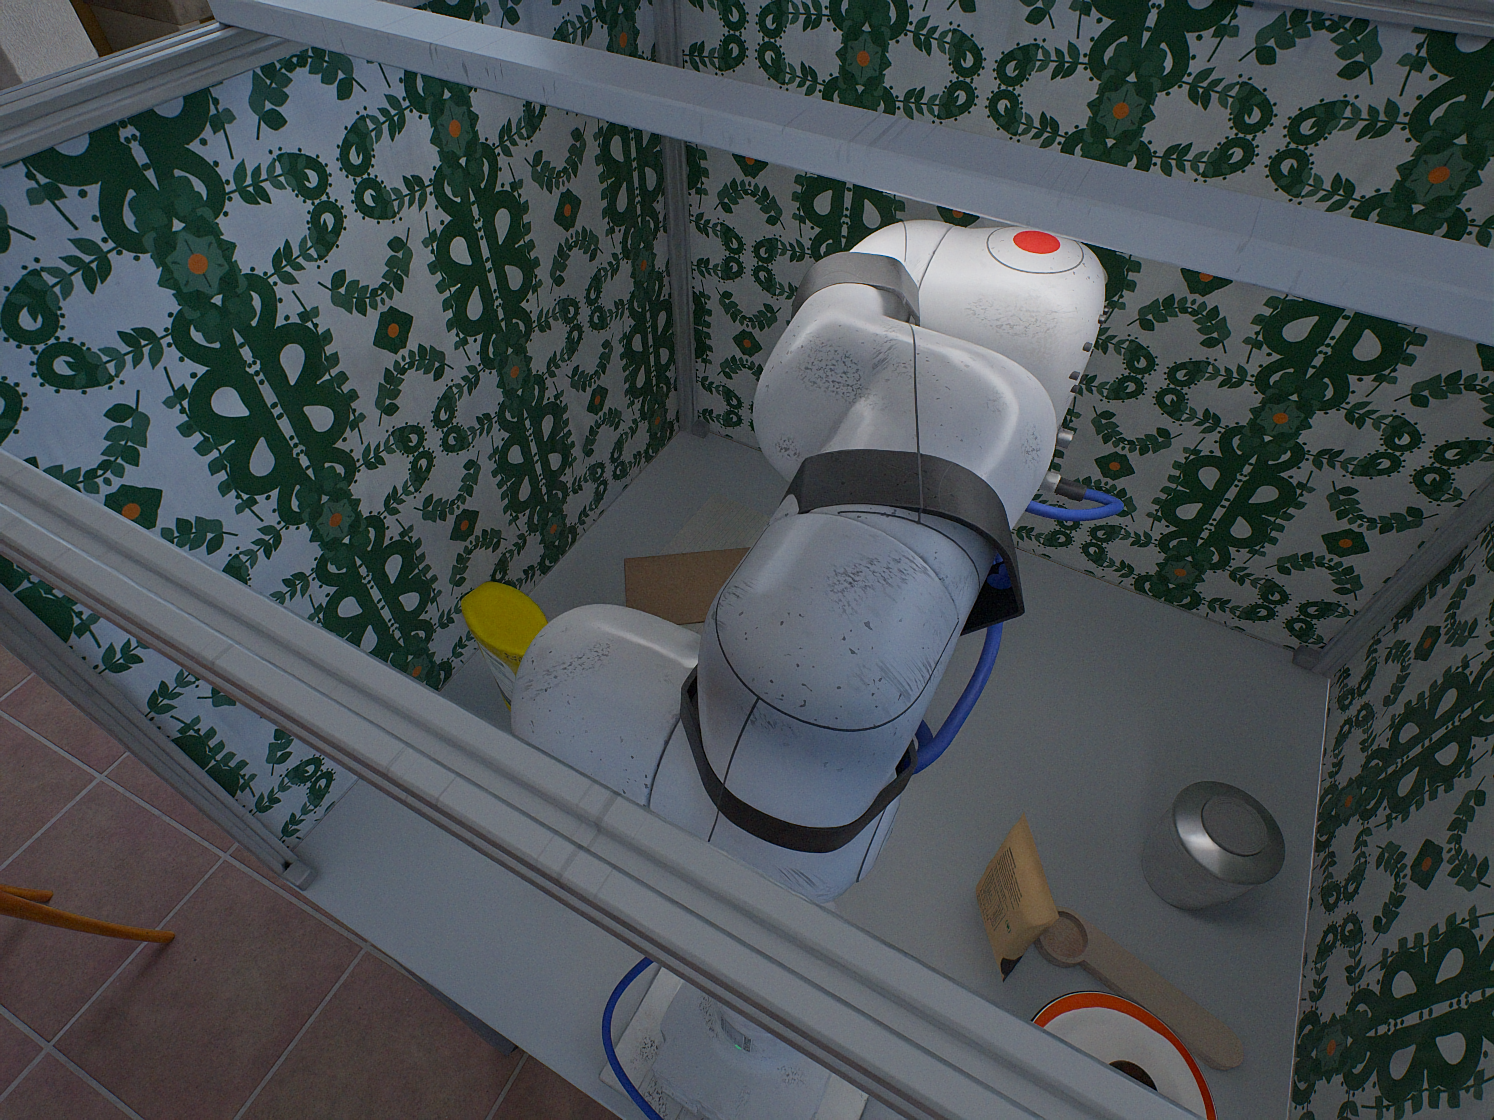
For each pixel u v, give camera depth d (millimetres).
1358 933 655
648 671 325
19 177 405
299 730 186
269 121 501
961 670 913
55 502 215
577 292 839
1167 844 709
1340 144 609
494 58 382
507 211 708
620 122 371
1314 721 876
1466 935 536
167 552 204
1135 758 846
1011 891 625
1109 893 756
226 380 540
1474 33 523
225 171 490
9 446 444
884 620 242
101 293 456
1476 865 554
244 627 195
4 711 1784
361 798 808
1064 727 868
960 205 321
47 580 217
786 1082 582
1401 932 603
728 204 903
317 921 1509
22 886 1543
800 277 921
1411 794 664
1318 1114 609
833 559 251
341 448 645
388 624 773
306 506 636
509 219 714
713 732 263
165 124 452
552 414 880
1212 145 648
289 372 579
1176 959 720
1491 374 660
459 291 694
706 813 304
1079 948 722
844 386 318
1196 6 597
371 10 424
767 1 740
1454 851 582
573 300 838
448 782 165
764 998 140
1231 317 727
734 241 932
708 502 1079
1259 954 724
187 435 530
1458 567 739
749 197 884
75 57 2450
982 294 364
